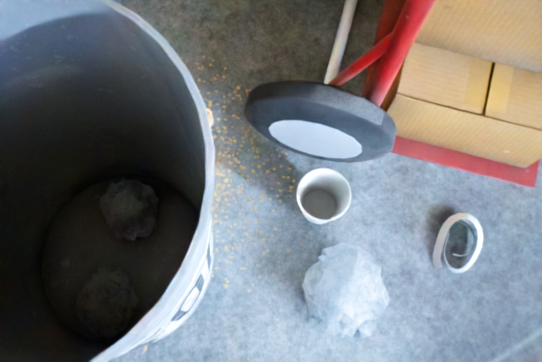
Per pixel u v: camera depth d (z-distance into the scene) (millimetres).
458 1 710
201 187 710
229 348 864
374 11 994
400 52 682
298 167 929
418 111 831
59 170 825
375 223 909
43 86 642
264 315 876
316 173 855
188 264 434
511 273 892
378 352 864
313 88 747
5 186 750
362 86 962
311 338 868
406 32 640
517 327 873
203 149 502
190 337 868
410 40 655
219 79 964
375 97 807
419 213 913
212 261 825
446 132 873
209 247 646
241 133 942
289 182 923
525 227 908
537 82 807
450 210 914
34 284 851
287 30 985
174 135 669
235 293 883
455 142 898
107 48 559
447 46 806
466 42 786
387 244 901
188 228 903
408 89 802
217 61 971
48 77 629
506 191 921
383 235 904
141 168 883
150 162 846
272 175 926
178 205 911
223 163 930
